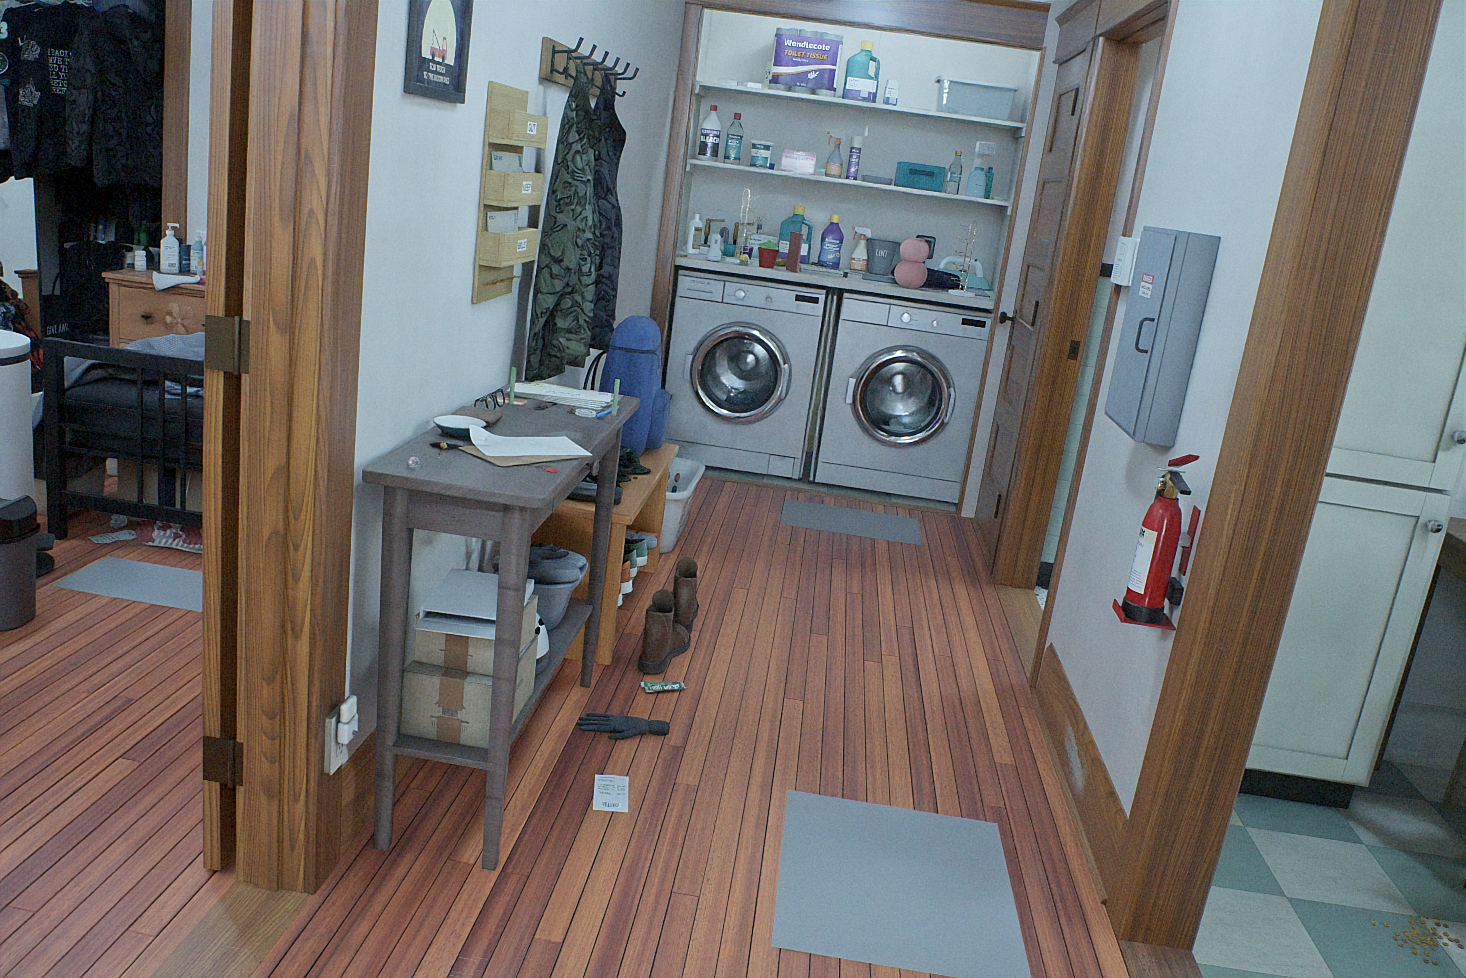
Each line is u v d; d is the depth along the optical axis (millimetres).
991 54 5701
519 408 2718
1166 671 2311
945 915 2359
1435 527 2705
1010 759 3071
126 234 6208
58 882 2088
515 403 2759
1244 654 2165
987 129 5792
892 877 2469
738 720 3092
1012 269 5070
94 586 3366
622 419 2775
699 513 4878
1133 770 2480
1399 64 1886
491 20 2479
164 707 2754
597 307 3336
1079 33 4328
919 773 2934
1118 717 2650
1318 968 2328
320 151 1804
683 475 4713
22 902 2020
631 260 4612
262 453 1941
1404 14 1866
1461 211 2563
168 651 3037
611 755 2824
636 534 3934
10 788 2346
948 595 4279
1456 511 3165
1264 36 2320
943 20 4824
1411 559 2762
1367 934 2466
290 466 1942
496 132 2548
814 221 5991
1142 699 2496
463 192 2477
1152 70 4020
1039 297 4589
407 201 2168
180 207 5418
